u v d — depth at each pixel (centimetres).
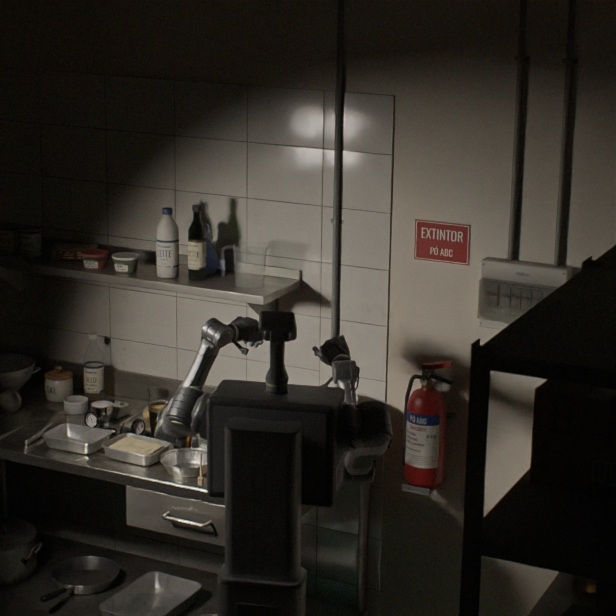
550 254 474.7
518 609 509.7
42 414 536.9
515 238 478.7
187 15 513.0
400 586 528.6
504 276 476.8
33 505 595.1
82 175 547.1
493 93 470.7
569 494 275.5
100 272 521.0
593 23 451.4
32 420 529.2
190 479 478.3
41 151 552.8
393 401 512.4
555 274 469.0
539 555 250.8
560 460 277.1
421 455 494.9
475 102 474.0
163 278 513.9
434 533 517.4
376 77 487.1
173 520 473.3
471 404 249.4
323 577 541.3
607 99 455.0
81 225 552.6
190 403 407.7
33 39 543.7
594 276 300.5
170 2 514.7
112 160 539.7
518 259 480.0
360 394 516.6
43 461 496.2
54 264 531.7
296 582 392.6
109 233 547.8
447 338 497.7
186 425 408.0
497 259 479.9
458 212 485.4
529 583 505.5
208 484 402.9
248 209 519.3
